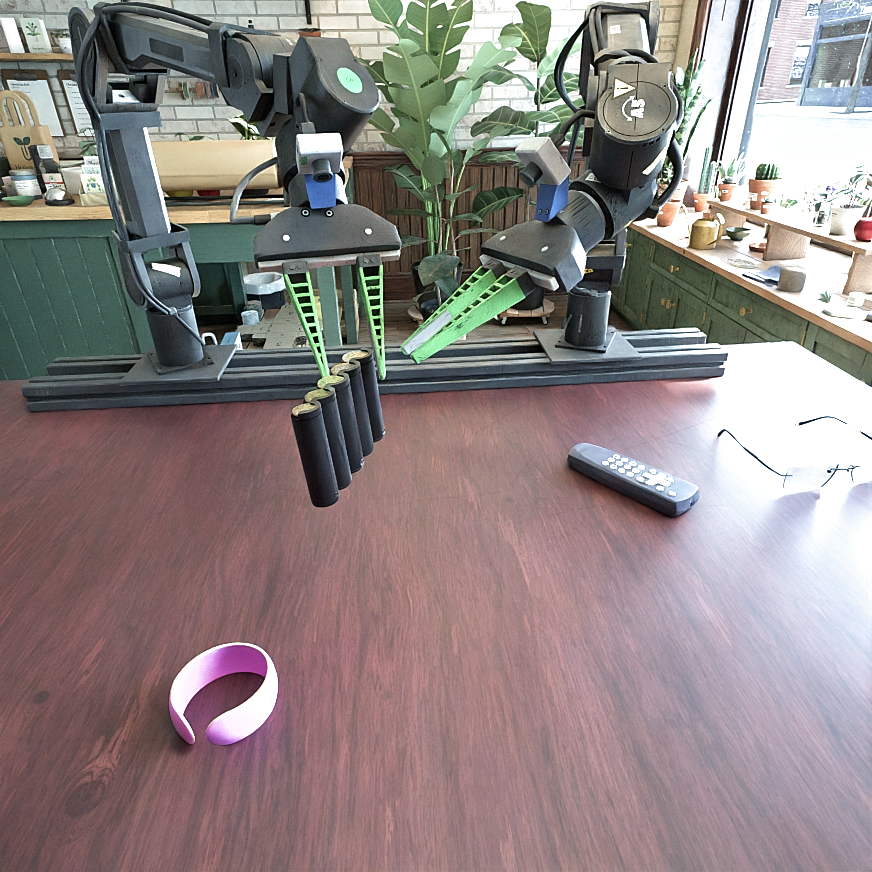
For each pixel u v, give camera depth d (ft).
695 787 1.355
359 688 1.588
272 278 11.901
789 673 1.607
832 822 1.294
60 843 1.292
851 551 2.013
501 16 11.486
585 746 1.439
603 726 1.482
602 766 1.397
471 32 11.559
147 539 2.144
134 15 2.290
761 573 1.930
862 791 1.348
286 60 1.771
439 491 2.356
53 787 1.393
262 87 1.849
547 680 1.597
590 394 3.072
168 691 1.598
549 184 1.706
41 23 10.774
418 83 9.739
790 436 2.664
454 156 9.315
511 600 1.846
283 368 3.107
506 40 9.455
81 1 10.900
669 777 1.374
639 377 3.188
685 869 1.219
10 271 7.086
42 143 7.799
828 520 2.155
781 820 1.296
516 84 12.025
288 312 10.642
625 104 1.544
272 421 2.894
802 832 1.277
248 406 3.039
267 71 1.857
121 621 1.814
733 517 2.178
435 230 11.572
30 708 1.571
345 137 1.819
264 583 1.936
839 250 8.762
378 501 2.308
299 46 1.727
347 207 1.881
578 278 1.625
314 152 1.676
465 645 1.701
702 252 9.021
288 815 1.320
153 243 2.787
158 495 2.378
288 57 1.771
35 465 2.594
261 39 1.864
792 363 3.345
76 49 2.383
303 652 1.694
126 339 7.560
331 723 1.504
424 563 1.999
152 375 3.010
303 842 1.274
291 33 11.333
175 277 2.909
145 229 2.766
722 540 2.070
